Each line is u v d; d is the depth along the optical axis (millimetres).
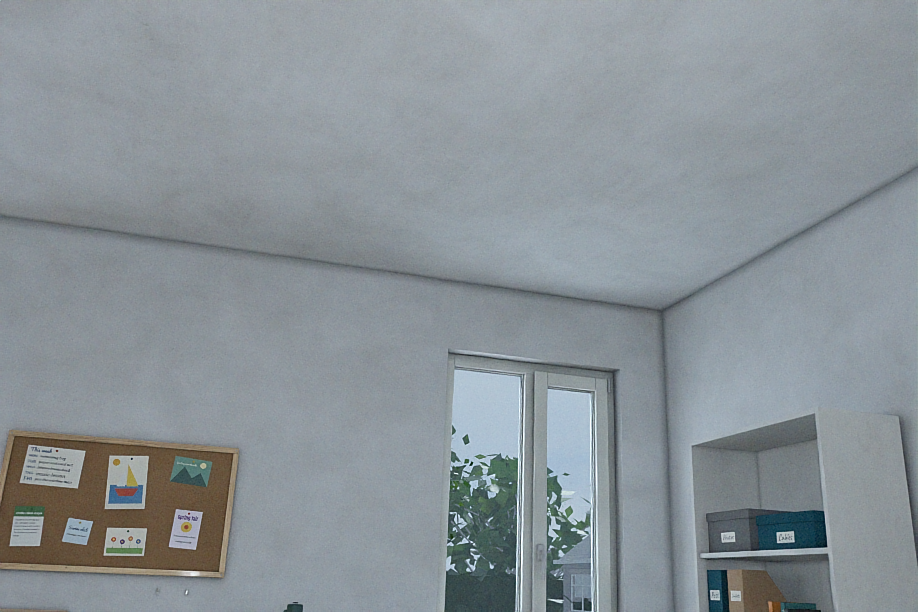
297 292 3819
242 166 3023
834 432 2659
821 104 2504
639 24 2186
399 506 3674
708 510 3278
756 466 3400
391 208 3311
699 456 3336
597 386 4193
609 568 3934
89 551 3254
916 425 2705
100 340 3506
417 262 3852
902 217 2876
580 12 2150
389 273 3980
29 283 3488
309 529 3534
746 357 3624
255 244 3721
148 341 3562
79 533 3261
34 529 3219
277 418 3628
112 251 3627
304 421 3659
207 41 2327
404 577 3592
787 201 3120
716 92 2466
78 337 3483
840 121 2588
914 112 2525
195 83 2527
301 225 3503
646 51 2293
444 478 3847
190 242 3729
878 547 2583
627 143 2764
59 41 2354
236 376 3628
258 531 3471
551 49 2301
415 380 3864
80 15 2240
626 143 2765
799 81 2398
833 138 2685
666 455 4136
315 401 3698
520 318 4116
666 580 3944
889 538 2604
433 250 3707
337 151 2891
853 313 3041
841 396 3045
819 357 3183
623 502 3994
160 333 3586
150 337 3569
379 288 3943
